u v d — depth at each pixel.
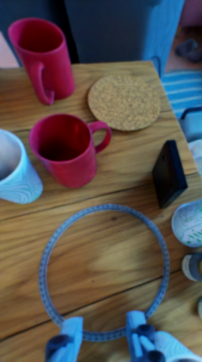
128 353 0.274
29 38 0.345
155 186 0.358
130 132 0.400
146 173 0.375
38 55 0.306
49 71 0.333
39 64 0.313
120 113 0.403
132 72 0.460
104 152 0.374
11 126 0.356
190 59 1.630
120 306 0.291
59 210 0.321
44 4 0.520
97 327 0.277
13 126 0.357
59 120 0.284
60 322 0.269
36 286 0.280
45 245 0.300
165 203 0.316
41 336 0.262
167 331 0.292
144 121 0.408
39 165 0.341
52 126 0.288
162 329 0.291
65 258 0.299
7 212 0.305
